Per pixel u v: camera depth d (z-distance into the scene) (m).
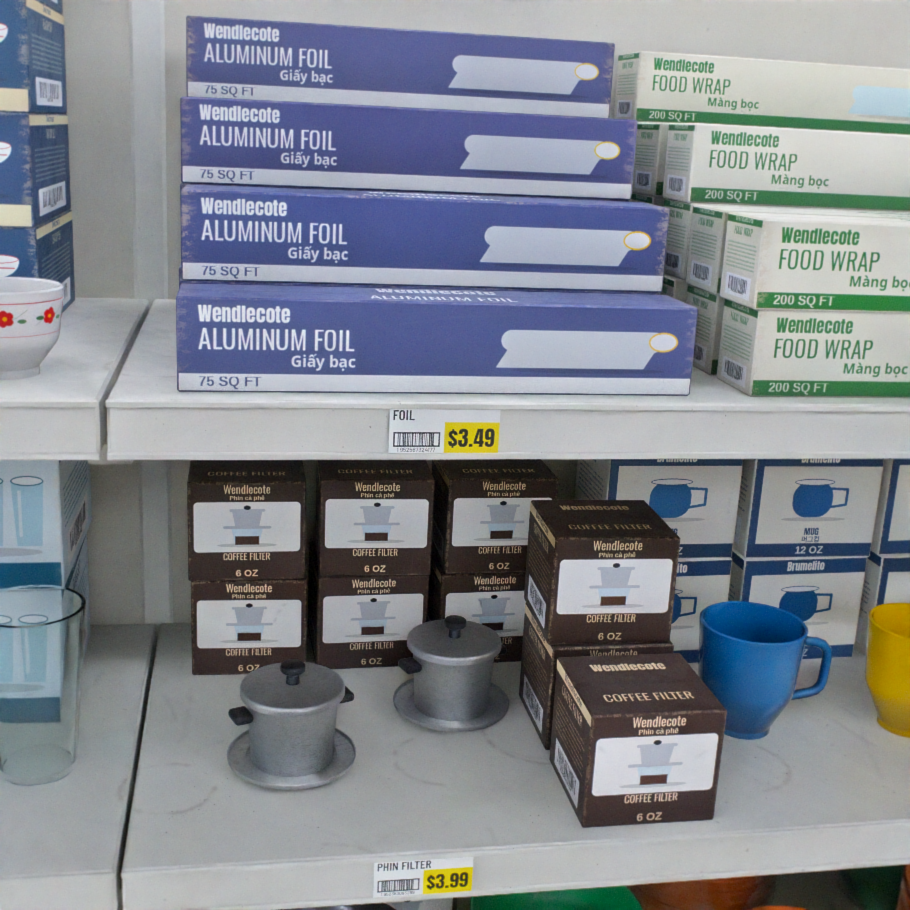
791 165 0.839
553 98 0.866
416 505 0.979
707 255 0.790
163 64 0.955
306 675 0.849
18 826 0.763
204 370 0.670
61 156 0.900
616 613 0.874
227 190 0.715
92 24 0.940
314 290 0.705
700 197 0.833
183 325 0.661
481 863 0.768
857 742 0.925
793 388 0.735
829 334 0.730
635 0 1.009
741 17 1.028
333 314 0.674
